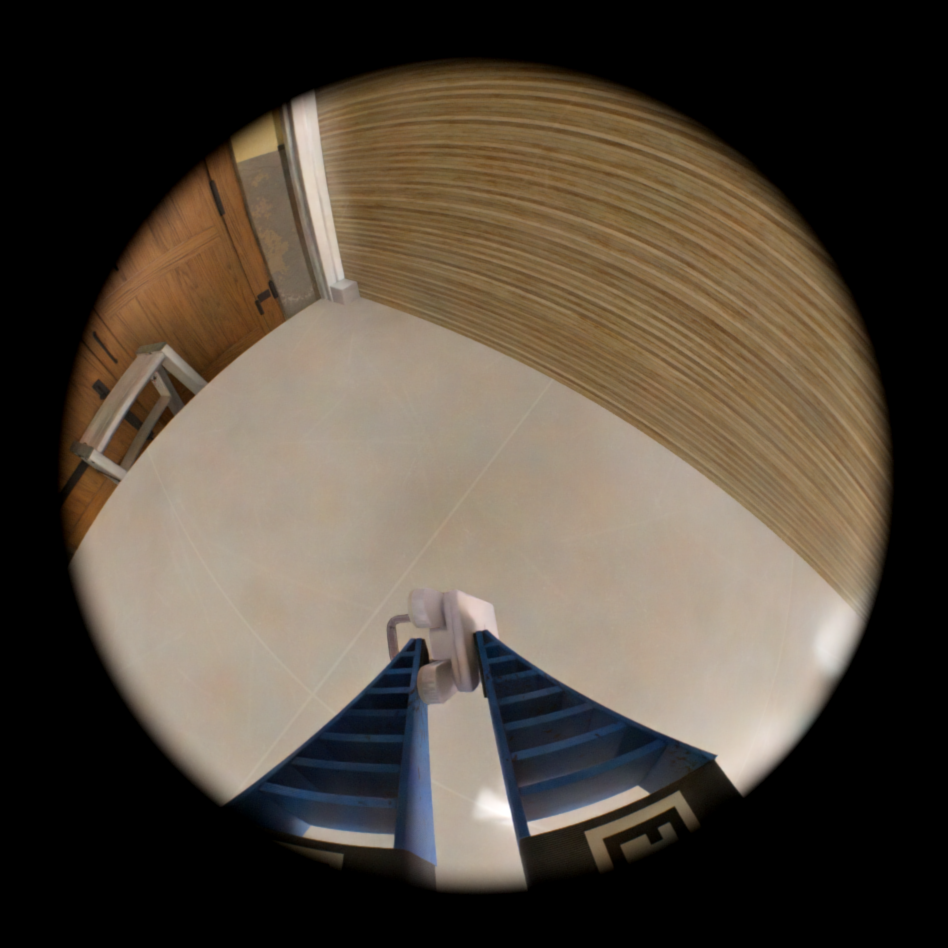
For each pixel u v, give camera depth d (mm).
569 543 282
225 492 274
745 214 113
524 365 395
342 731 53
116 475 431
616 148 132
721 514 309
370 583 250
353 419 332
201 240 797
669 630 241
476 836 139
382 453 314
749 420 240
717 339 210
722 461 300
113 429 420
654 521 299
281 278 1357
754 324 174
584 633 241
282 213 1057
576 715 51
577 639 238
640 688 214
